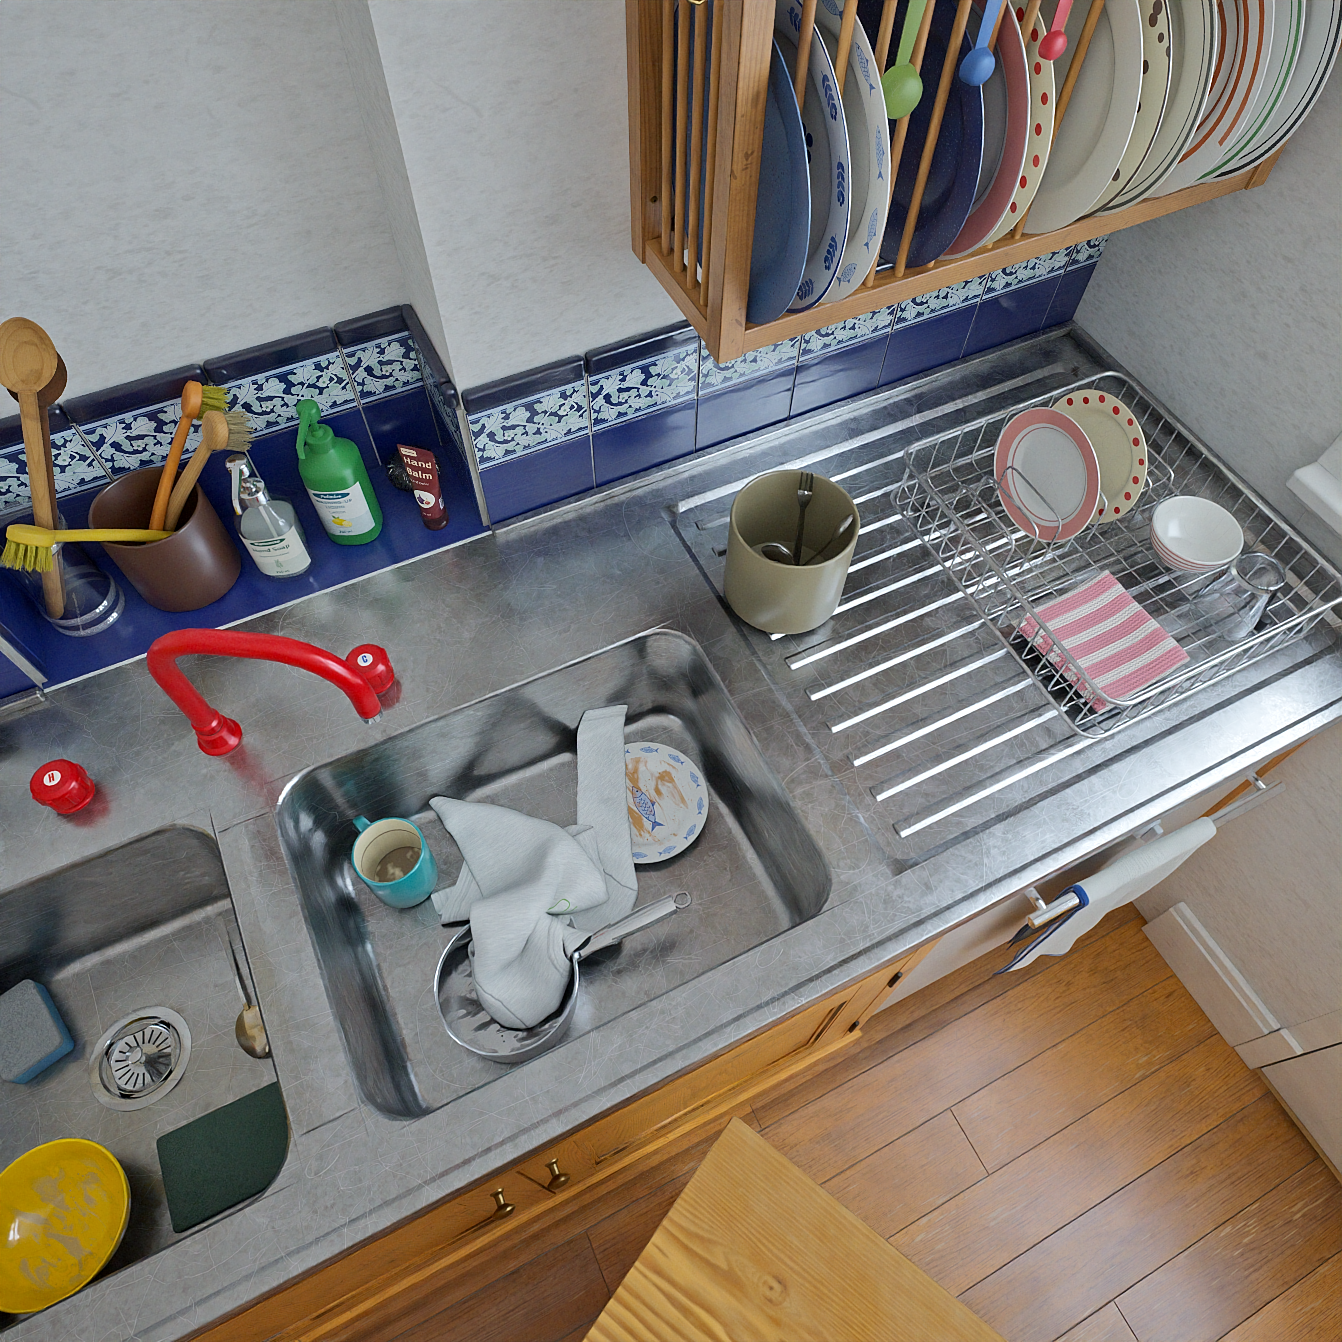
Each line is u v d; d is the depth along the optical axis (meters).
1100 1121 1.713
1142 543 1.266
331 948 1.018
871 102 0.744
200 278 1.004
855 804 1.064
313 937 0.971
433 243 0.908
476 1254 1.572
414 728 1.100
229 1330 1.033
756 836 1.210
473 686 1.126
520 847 1.187
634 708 1.298
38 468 0.956
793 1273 0.751
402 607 1.184
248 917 0.974
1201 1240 1.618
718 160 0.769
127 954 1.139
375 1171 0.858
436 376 1.069
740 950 1.156
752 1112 1.709
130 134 0.874
